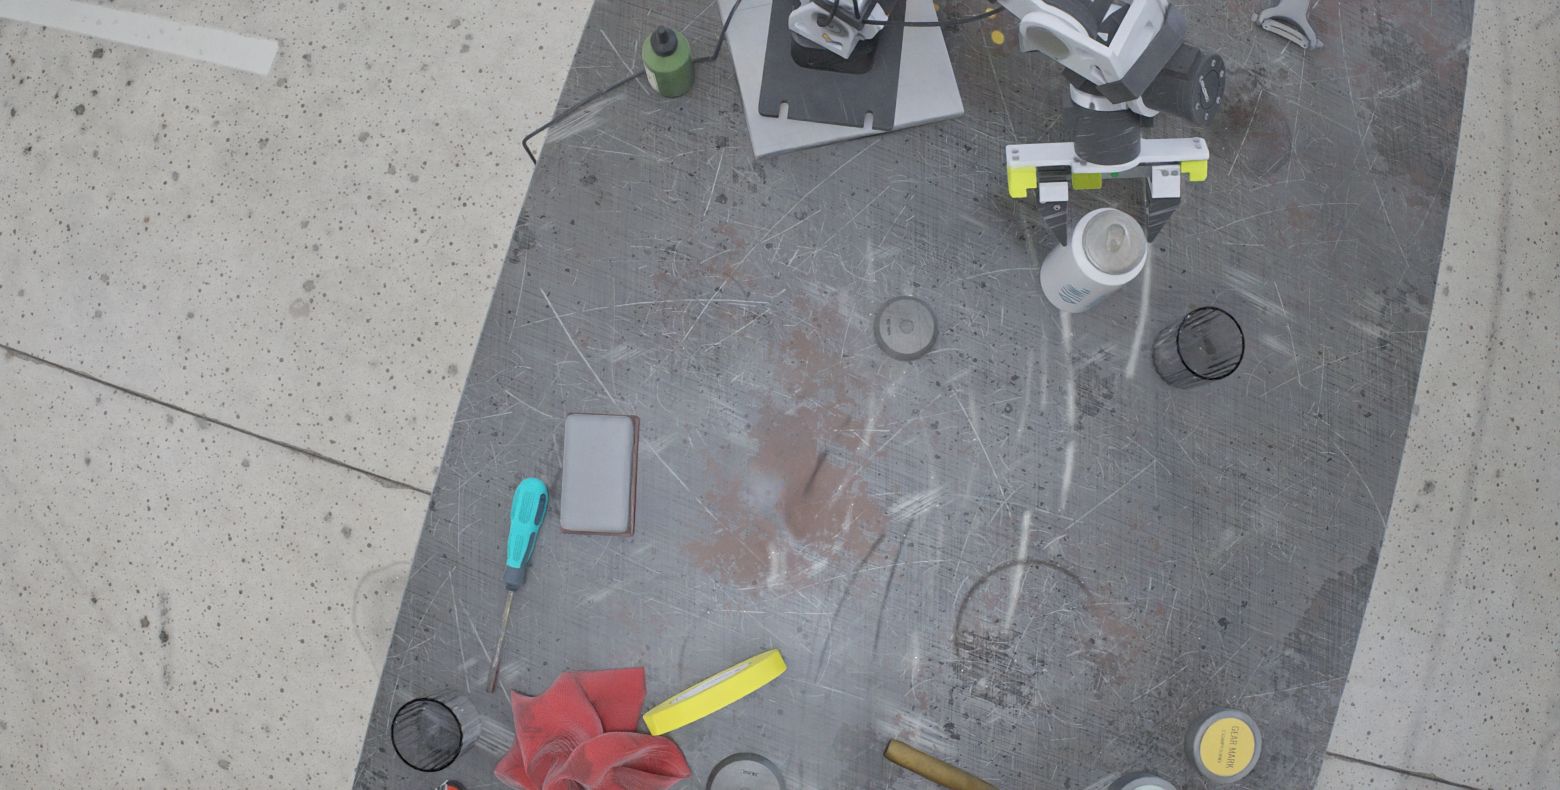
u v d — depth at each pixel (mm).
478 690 1227
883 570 1237
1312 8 1285
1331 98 1277
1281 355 1254
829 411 1249
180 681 2074
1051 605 1234
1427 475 2106
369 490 2101
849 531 1240
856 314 1256
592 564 1237
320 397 2113
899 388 1251
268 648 2079
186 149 2149
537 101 2154
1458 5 1287
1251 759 1189
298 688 2074
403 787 1219
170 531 2094
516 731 1183
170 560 2090
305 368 2117
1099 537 1240
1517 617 2085
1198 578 1236
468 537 1239
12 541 2092
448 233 2136
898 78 1251
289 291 2128
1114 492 1243
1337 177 1270
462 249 2133
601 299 1257
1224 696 1227
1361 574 1237
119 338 2121
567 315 1256
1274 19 1283
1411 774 2066
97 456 2104
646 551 1238
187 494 2100
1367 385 1252
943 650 1231
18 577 2086
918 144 1270
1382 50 1282
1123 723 1225
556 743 1190
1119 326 1256
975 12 1282
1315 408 1250
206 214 2139
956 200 1266
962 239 1262
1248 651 1231
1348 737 2069
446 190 2141
